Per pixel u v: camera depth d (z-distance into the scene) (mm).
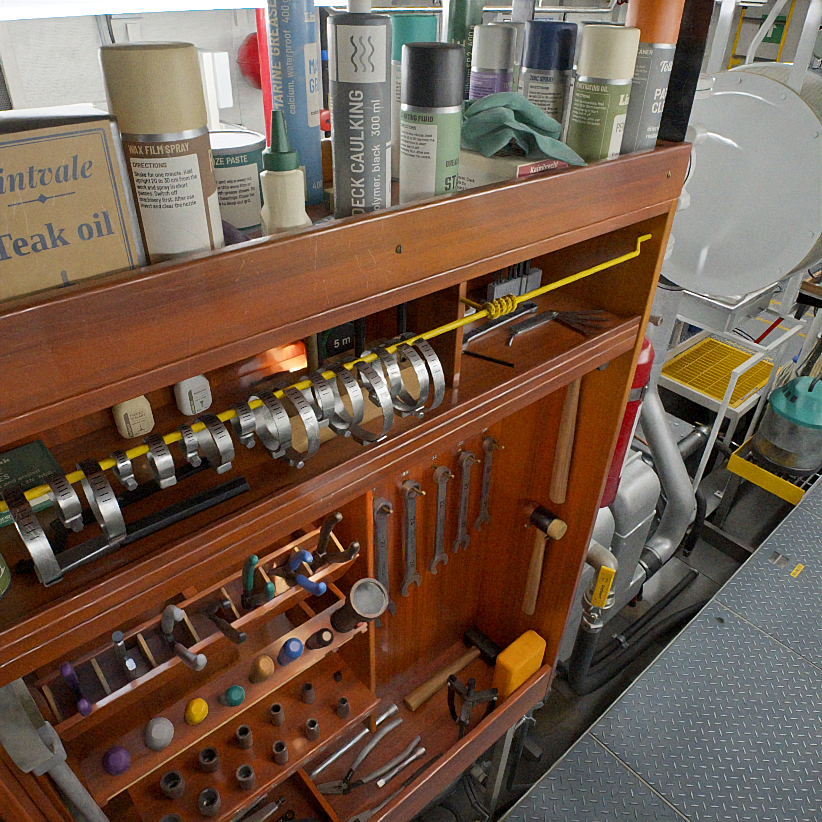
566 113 791
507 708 1366
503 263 663
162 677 765
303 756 1020
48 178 371
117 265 424
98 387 430
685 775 1759
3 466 604
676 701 1948
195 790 979
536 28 727
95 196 395
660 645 2634
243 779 961
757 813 1671
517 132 647
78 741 816
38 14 1147
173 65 391
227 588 857
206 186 445
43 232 383
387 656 1404
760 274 1988
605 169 704
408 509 1154
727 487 3009
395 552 1230
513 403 810
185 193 433
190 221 445
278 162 486
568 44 733
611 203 743
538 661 1425
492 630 1589
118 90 393
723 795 1712
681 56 782
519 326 917
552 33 723
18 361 386
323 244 499
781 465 2788
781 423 2726
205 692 870
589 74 699
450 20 821
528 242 671
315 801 1258
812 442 2684
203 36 2785
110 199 402
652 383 2535
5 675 487
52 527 575
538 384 830
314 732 1038
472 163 678
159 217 437
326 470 635
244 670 902
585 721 2355
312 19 670
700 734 1860
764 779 1748
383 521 1112
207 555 575
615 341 922
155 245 449
